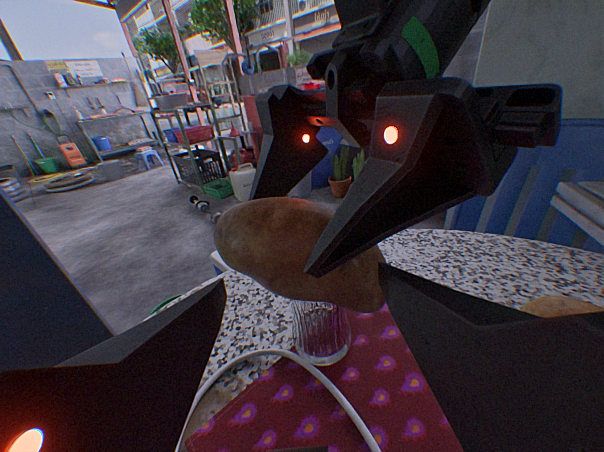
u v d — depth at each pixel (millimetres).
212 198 2612
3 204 703
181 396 78
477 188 105
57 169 4697
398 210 118
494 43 578
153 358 67
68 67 4639
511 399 50
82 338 960
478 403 60
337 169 2142
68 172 4564
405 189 114
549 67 538
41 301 845
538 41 533
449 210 817
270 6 12996
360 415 192
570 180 594
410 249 366
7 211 712
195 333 86
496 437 56
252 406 206
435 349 74
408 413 189
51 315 876
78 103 4871
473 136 78
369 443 173
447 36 117
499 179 99
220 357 251
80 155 4680
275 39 13853
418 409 191
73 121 4887
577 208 378
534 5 515
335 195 2250
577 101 533
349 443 178
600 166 496
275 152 168
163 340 71
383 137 90
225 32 13661
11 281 783
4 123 4282
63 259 1874
